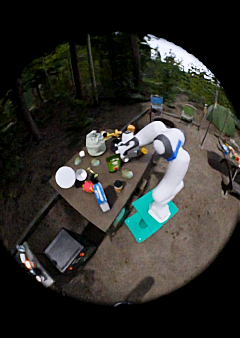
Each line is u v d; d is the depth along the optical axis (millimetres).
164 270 898
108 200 819
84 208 786
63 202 1838
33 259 553
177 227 1334
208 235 1039
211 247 849
